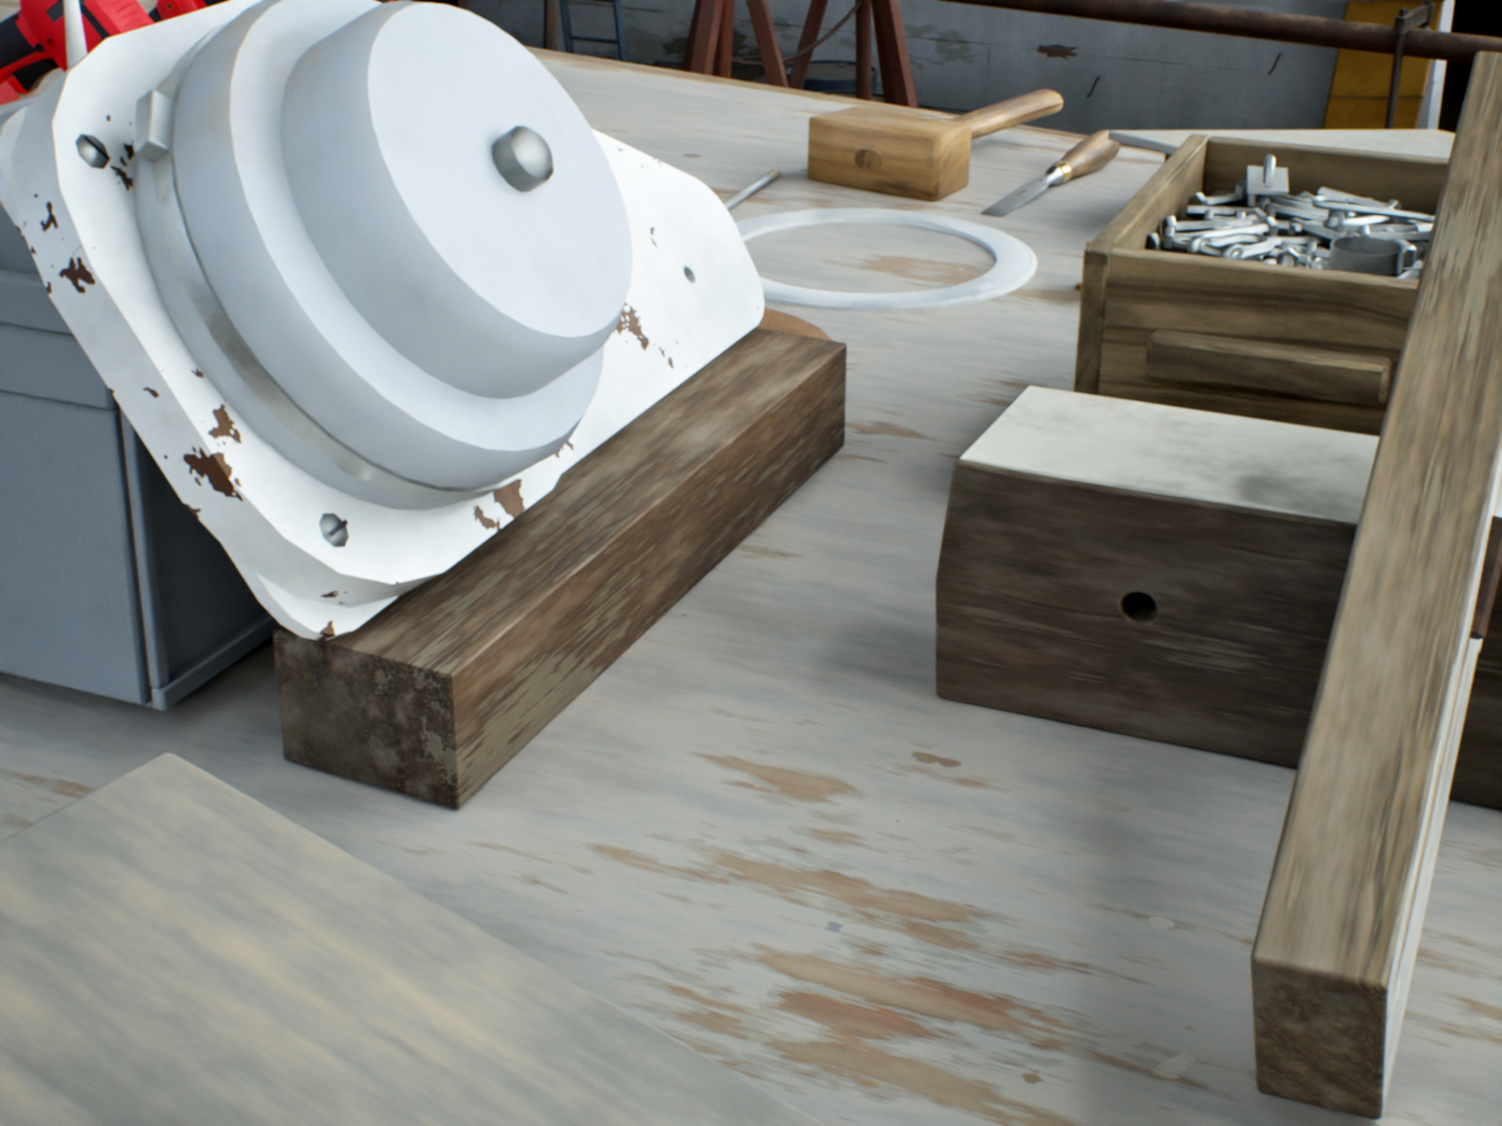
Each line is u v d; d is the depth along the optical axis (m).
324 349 0.989
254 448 1.019
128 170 1.023
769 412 1.348
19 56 1.890
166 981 0.892
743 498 1.333
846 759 1.114
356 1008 0.876
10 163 1.011
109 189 1.009
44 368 1.078
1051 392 1.203
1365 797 0.838
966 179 2.086
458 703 1.049
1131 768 1.107
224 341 0.996
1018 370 1.631
